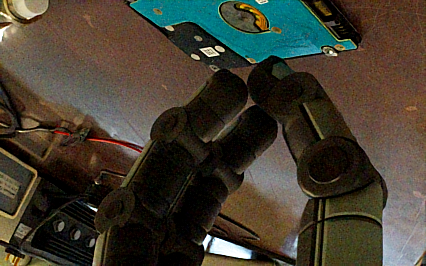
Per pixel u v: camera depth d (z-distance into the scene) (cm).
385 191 15.1
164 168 17.3
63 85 44.2
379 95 26.2
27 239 96.6
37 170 98.3
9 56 42.5
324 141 15.1
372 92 26.1
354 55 23.8
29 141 73.9
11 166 86.7
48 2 30.6
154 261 16.4
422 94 24.6
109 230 16.5
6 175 86.1
